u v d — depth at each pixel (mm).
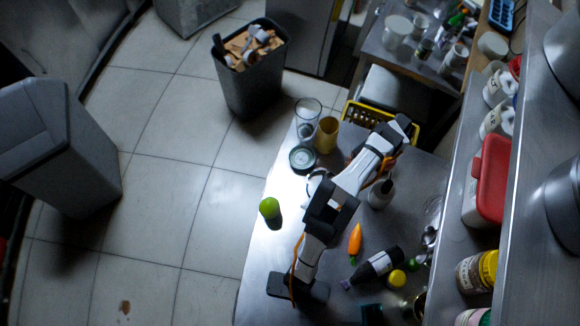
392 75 1440
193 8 838
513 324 380
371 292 1011
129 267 1032
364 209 992
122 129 883
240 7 1155
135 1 606
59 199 569
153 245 1114
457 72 1241
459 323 625
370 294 1009
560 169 387
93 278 889
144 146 1000
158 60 918
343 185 553
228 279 1377
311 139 878
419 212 1103
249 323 798
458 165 668
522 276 388
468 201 639
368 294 1005
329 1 1000
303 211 881
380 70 1400
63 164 478
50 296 700
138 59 826
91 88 670
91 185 701
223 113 1265
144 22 764
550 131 426
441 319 647
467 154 681
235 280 1399
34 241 601
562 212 384
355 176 571
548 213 405
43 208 617
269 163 1465
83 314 852
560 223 396
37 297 639
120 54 732
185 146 1160
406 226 1076
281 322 853
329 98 1626
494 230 678
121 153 911
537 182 406
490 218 589
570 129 453
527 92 403
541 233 408
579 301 448
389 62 1065
